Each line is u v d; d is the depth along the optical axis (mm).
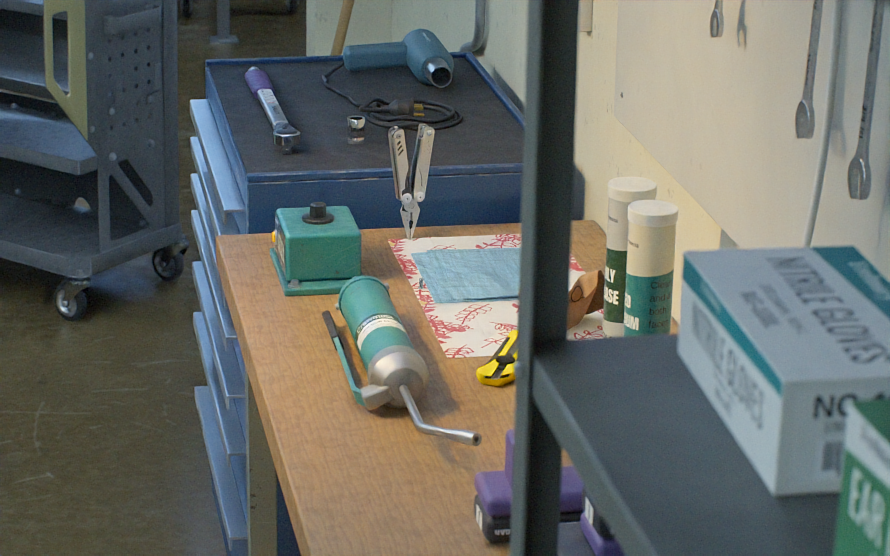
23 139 5494
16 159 5337
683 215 2850
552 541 1656
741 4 2518
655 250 2536
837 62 2071
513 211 3305
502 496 2261
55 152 5392
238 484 3568
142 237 5403
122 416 4800
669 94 2819
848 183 2119
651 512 1335
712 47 2633
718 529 1313
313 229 2971
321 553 2249
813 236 2323
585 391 1511
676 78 2785
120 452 4623
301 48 7891
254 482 3239
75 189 5738
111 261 5325
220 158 3501
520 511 1612
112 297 5490
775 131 2426
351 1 4659
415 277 3024
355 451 2487
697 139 2711
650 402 1495
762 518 1328
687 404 1492
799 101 2345
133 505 4385
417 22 4657
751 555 1281
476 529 2307
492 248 3134
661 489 1365
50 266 5293
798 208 2365
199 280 3830
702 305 1510
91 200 5715
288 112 3559
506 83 3842
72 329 5280
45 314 5370
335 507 2350
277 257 3063
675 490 1364
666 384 1525
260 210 3234
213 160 3491
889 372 1347
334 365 2725
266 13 8399
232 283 2992
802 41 2326
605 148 3215
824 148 2118
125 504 4389
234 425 3486
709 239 2746
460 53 3911
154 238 5441
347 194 3250
